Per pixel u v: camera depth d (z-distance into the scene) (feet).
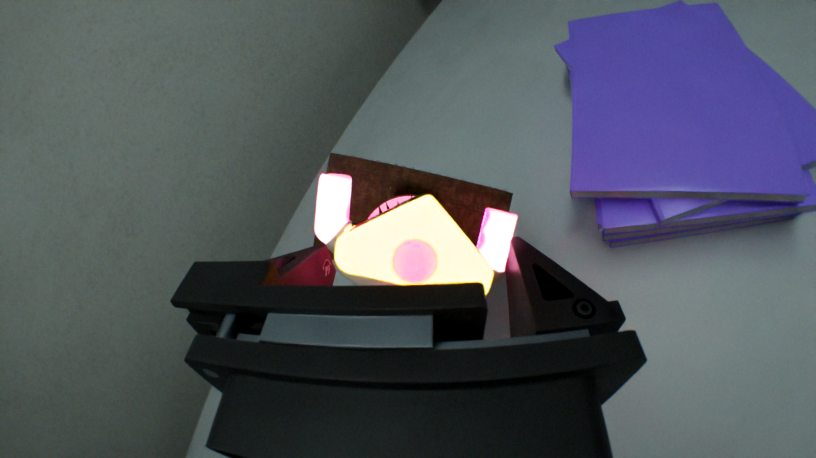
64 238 1.220
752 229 0.466
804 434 0.231
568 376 0.169
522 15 1.378
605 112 0.644
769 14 0.510
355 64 2.409
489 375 0.170
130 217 1.538
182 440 2.003
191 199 1.823
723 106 0.442
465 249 0.307
